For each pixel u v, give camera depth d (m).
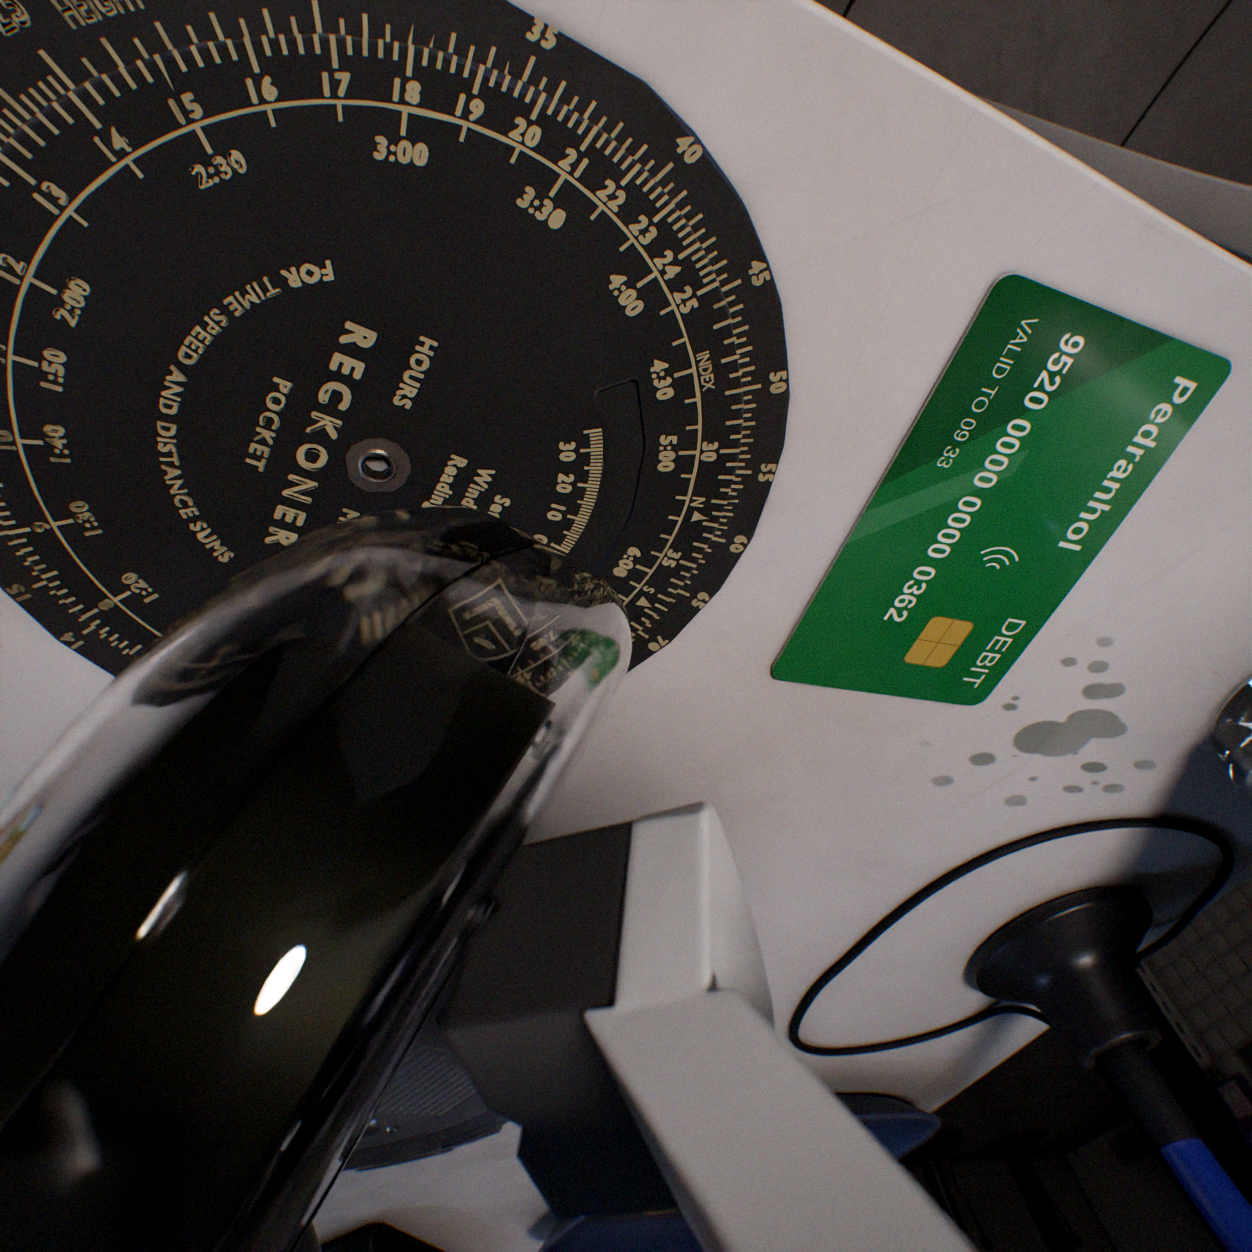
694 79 0.105
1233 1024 1.892
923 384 0.139
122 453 0.120
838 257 0.123
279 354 0.115
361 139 0.101
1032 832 0.236
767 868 0.223
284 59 0.094
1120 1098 0.253
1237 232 0.319
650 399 0.130
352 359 0.118
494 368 0.122
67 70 0.093
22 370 0.110
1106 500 0.161
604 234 0.113
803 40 0.104
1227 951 1.929
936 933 0.264
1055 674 0.193
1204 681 0.206
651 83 0.104
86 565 0.130
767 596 0.162
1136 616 0.185
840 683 0.180
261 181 0.102
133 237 0.103
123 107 0.094
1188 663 0.200
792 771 0.198
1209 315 0.139
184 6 0.091
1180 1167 0.230
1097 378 0.143
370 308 0.114
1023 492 0.156
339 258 0.109
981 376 0.139
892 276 0.126
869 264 0.124
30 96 0.094
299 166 0.101
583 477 0.136
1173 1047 3.391
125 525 0.127
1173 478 0.161
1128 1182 3.767
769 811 0.207
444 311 0.116
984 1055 0.346
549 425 0.129
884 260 0.124
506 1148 0.317
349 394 0.121
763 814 0.207
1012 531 0.161
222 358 0.114
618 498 0.141
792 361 0.132
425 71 0.097
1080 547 0.167
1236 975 1.904
